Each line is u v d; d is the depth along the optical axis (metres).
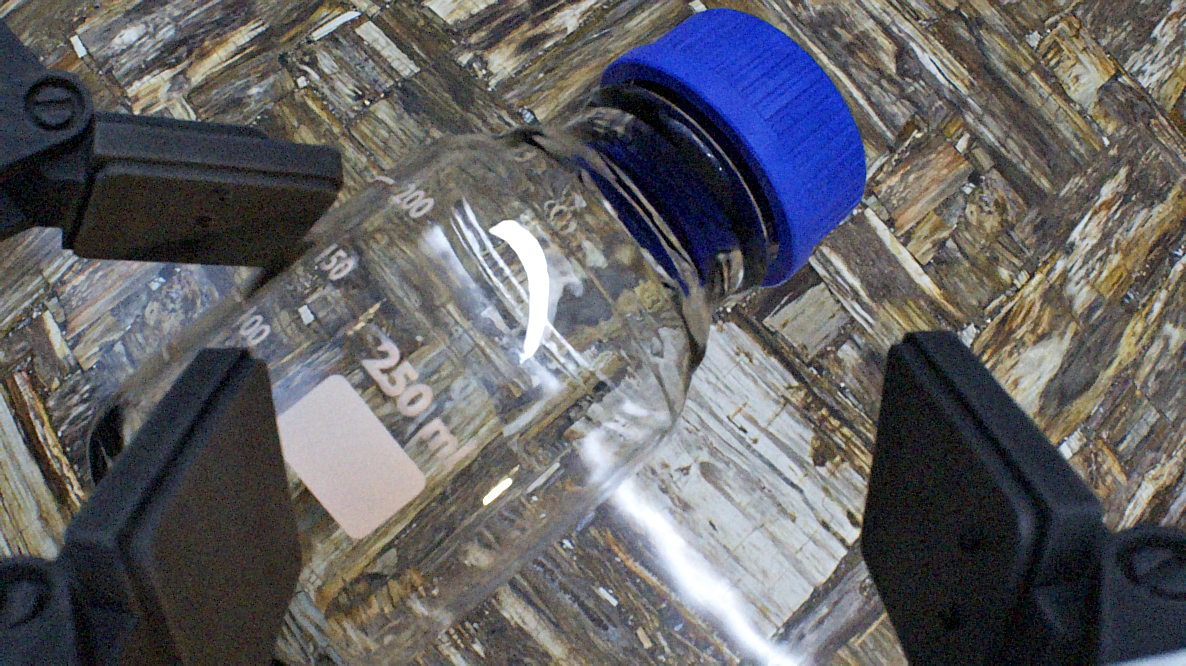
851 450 0.360
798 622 0.338
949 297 0.383
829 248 0.385
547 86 0.400
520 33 0.407
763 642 0.335
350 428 0.128
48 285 0.358
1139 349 0.382
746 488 0.353
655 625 0.335
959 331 0.378
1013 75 0.422
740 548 0.346
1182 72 0.436
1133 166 0.412
